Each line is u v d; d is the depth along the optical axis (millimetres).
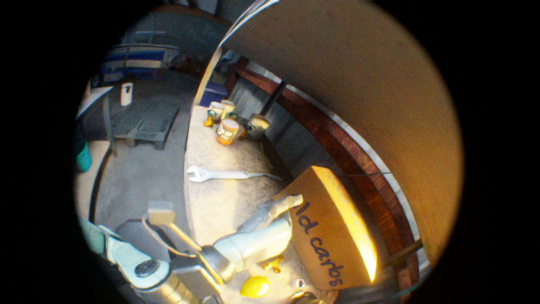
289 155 918
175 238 645
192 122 441
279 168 589
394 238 204
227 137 435
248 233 138
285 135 954
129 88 683
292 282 210
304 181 314
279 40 112
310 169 304
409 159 92
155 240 398
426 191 58
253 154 543
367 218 468
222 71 1868
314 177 292
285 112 960
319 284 204
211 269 84
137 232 331
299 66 195
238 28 106
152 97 1438
